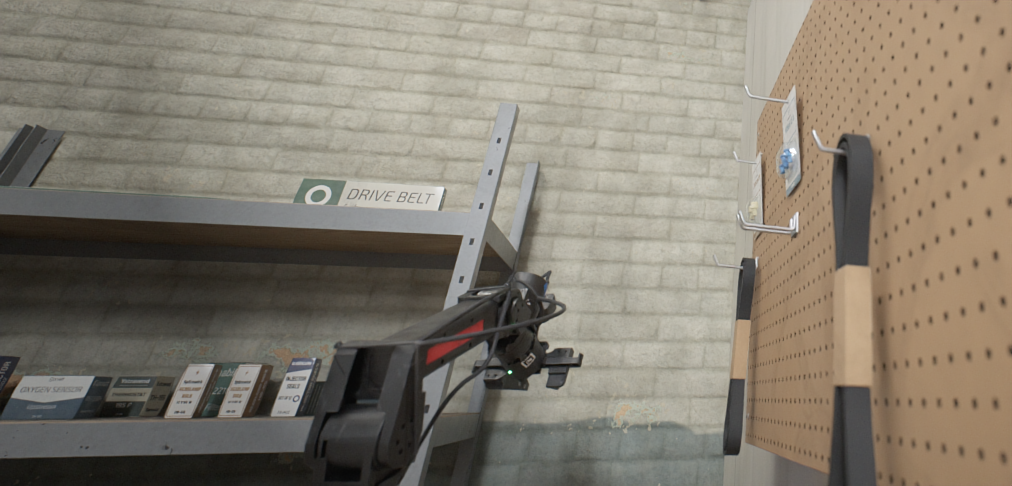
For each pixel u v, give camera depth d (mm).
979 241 384
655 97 2045
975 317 377
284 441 1067
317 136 1735
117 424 1027
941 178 446
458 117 1860
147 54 1737
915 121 504
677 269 1789
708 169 1965
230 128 1694
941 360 413
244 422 1067
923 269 456
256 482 1355
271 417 1179
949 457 387
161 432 1035
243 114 1719
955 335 399
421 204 1448
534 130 1893
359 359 670
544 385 1572
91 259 1478
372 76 1856
